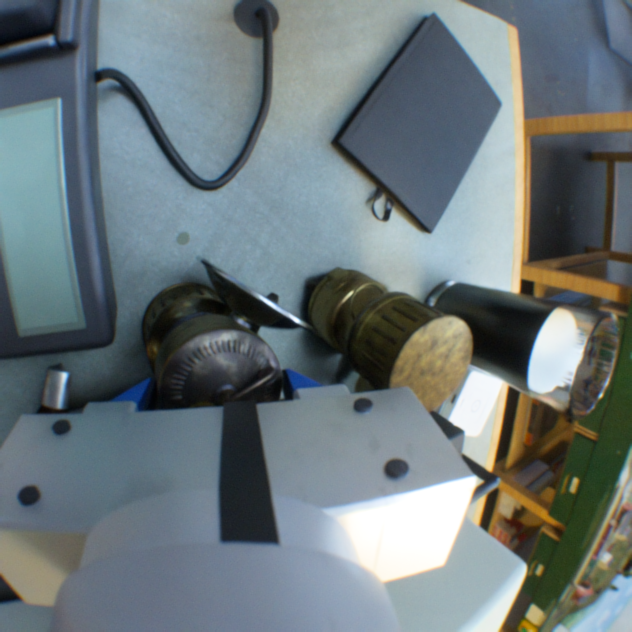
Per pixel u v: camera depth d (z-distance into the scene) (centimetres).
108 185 18.8
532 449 203.3
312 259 25.9
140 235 20.3
